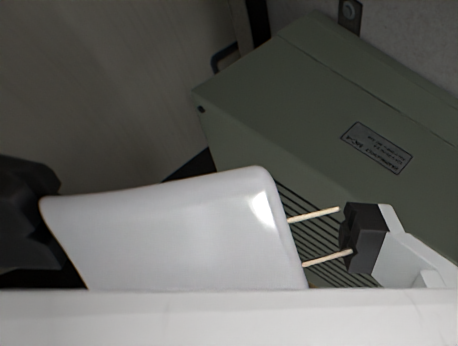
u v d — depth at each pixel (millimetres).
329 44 344
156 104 528
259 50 320
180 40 512
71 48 437
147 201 79
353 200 282
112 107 486
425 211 289
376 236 103
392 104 330
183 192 82
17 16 411
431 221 287
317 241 372
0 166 76
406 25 331
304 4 370
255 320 57
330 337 59
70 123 464
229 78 299
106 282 78
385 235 104
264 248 89
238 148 312
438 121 334
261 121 289
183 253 82
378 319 65
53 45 429
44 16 420
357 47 352
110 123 493
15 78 423
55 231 74
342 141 299
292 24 343
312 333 59
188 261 83
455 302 76
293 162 284
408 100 337
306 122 299
